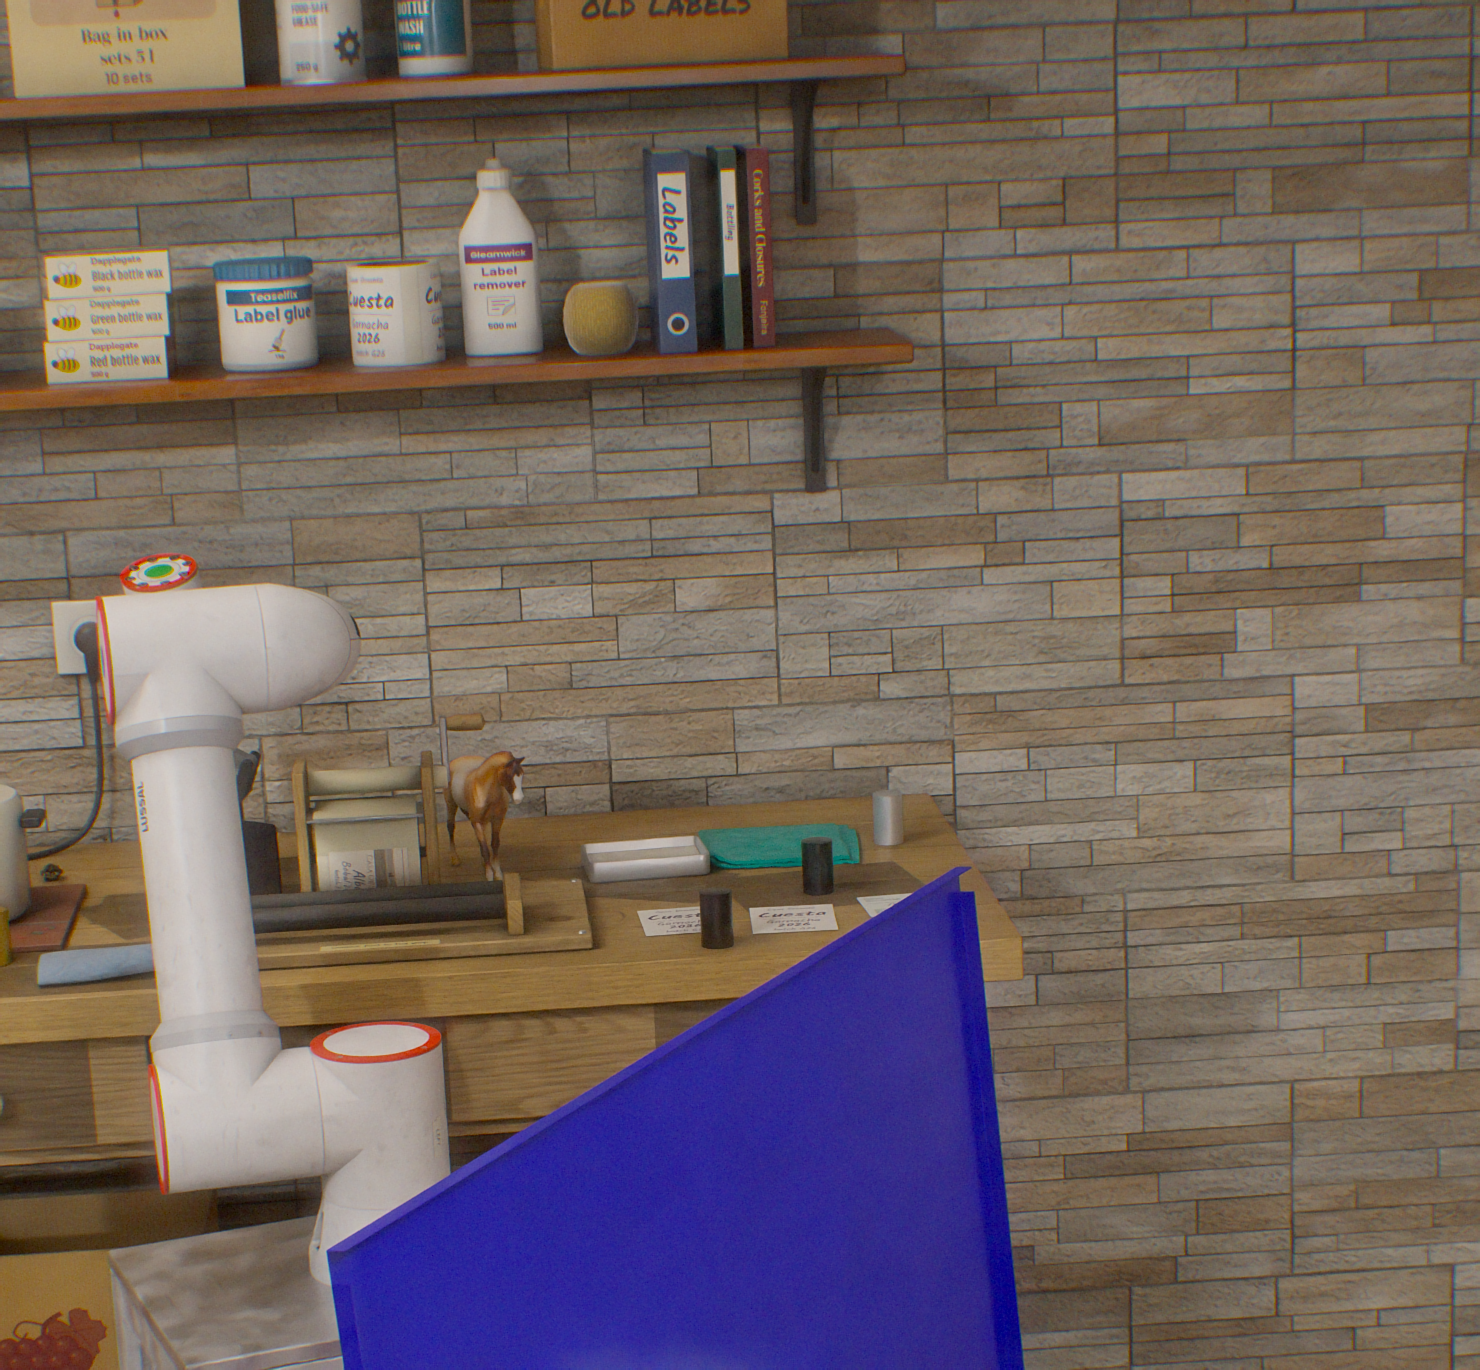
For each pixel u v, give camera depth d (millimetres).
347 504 3835
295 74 3563
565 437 3830
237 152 3724
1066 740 3958
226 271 3629
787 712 3930
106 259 3604
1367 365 3863
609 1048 3352
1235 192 3803
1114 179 3791
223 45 3545
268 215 3745
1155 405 3861
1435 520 3914
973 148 3774
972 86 3756
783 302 3804
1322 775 3988
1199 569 3912
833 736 3941
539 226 3767
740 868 3638
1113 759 3965
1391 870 4021
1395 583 3930
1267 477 3886
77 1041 3318
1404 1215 4138
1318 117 3784
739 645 3905
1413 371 3868
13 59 3540
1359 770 3985
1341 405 3874
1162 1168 4102
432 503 3841
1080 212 3797
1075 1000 4037
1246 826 3999
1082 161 3784
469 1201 1564
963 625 3914
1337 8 3756
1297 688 3957
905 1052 1987
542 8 3589
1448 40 3773
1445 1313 4174
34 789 3897
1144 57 3759
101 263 3605
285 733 3900
